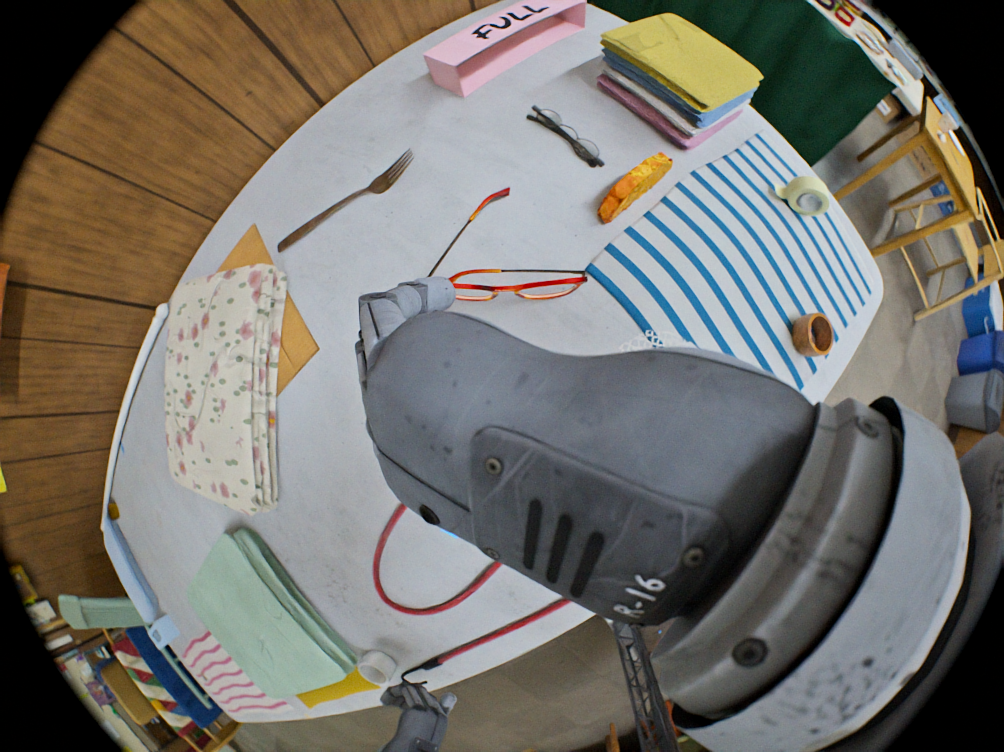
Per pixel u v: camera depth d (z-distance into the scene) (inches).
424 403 2.17
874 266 9.80
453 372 2.14
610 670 39.40
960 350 26.90
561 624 11.83
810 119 25.43
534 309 12.01
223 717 55.26
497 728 41.50
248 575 11.50
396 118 12.77
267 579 11.95
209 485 11.82
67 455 10.67
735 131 10.83
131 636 19.27
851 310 10.13
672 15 7.77
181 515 14.69
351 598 12.96
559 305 11.90
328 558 13.07
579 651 40.06
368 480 12.76
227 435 11.54
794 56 18.23
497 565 11.82
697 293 11.25
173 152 8.51
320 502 13.07
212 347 11.71
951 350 28.59
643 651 26.45
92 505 15.53
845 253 10.10
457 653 12.02
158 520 15.27
